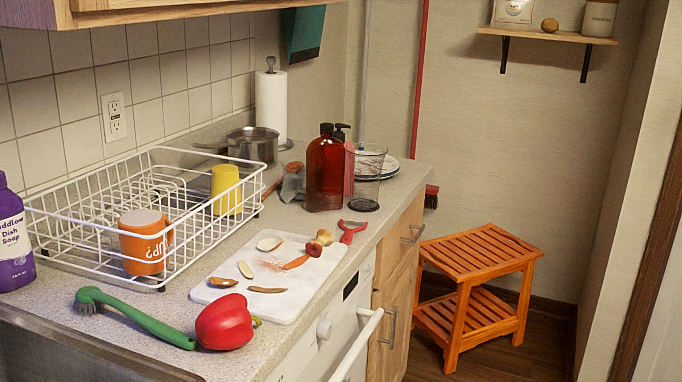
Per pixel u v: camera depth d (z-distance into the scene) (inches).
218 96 66.37
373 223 51.02
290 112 84.54
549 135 91.72
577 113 88.86
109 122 50.70
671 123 61.40
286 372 37.96
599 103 87.07
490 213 100.24
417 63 96.31
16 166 42.66
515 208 98.13
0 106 40.46
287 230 48.93
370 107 102.42
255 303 37.41
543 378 85.62
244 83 71.15
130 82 52.58
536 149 93.31
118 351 32.53
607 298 70.94
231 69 67.94
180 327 35.25
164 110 57.80
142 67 53.62
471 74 93.37
